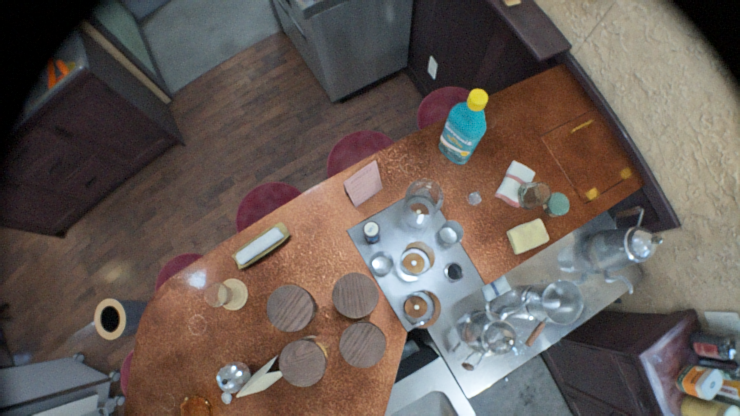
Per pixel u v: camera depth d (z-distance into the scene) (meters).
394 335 0.801
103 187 1.708
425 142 0.821
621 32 0.630
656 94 0.650
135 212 1.849
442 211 0.813
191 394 0.792
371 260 0.766
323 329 0.801
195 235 1.844
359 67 1.597
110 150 1.515
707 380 0.759
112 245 1.840
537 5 0.788
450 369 1.066
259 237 0.795
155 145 1.703
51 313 1.820
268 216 0.811
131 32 1.652
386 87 1.885
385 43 1.508
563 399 1.813
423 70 1.677
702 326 0.873
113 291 1.829
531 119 0.825
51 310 1.821
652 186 0.803
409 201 0.814
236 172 1.860
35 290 1.826
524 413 1.810
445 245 0.791
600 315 1.368
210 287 0.804
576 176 0.819
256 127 1.873
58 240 1.841
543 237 0.792
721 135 0.553
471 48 1.198
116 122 1.386
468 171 0.818
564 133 0.824
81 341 1.814
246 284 0.804
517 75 1.068
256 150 1.866
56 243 1.840
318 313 0.802
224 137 1.870
